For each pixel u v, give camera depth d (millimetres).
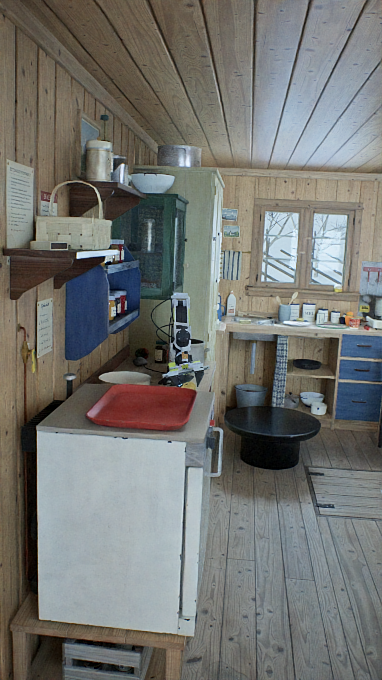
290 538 3142
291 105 2733
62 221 1805
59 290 2179
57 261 1679
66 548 1763
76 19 1743
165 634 1795
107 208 2768
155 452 1684
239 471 4034
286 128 3294
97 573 1768
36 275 1692
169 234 2866
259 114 2962
